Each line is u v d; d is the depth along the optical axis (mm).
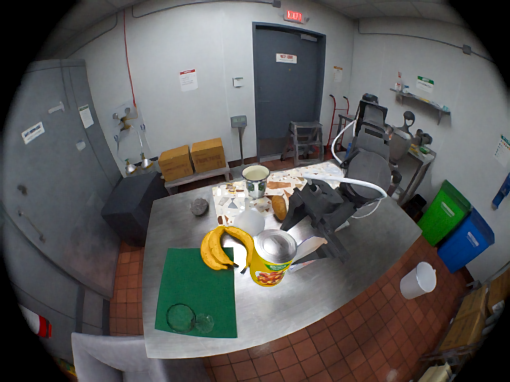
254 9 1057
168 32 958
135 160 1810
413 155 1121
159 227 561
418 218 1567
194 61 1345
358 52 1620
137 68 1088
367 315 875
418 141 869
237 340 287
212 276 423
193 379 334
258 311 351
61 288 356
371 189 165
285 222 298
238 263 463
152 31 857
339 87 2152
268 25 1261
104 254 1023
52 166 477
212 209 638
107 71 888
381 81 1543
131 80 1146
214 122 1972
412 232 487
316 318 324
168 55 1164
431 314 628
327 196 181
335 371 574
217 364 670
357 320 865
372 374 455
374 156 166
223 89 1718
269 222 585
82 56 515
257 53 1585
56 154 516
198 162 1834
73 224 690
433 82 796
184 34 1058
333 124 2420
